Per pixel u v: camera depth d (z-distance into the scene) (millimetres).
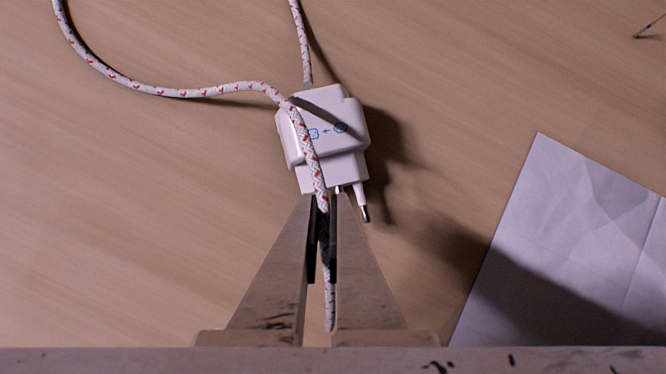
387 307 97
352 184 205
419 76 235
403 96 233
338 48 232
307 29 231
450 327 221
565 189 236
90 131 212
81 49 213
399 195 226
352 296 101
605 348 67
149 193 212
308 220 134
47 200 206
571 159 238
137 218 210
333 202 147
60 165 209
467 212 229
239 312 96
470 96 237
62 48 216
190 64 222
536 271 228
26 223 204
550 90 243
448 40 240
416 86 234
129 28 221
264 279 107
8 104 210
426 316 220
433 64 237
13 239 203
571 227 234
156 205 212
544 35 247
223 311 209
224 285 211
